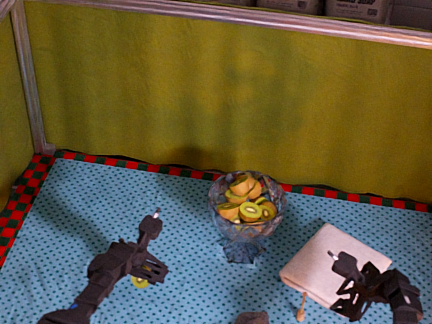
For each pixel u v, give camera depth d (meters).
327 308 1.835
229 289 1.877
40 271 1.908
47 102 2.146
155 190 2.143
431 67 1.813
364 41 1.803
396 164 2.045
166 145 2.178
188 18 1.861
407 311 1.420
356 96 1.920
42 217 2.054
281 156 2.110
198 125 2.098
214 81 1.987
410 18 2.415
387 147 2.019
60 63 2.043
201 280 1.897
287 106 1.984
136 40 1.937
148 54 1.955
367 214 2.084
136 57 1.976
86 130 2.191
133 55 1.975
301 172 2.140
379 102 1.917
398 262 1.951
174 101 2.064
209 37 1.890
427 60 1.799
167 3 1.817
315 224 2.052
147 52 1.951
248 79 1.957
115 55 1.995
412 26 2.434
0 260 1.933
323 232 1.969
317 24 1.752
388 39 1.741
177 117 2.103
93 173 2.193
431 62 1.803
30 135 2.203
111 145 2.229
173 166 2.417
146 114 2.102
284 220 2.062
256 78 1.953
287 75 1.915
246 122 2.061
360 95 1.913
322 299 1.819
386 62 1.829
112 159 2.242
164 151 2.194
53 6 1.914
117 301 1.841
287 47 1.858
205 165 2.204
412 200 2.258
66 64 2.037
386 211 2.094
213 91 2.011
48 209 2.077
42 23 1.960
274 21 1.771
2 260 1.934
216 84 1.994
